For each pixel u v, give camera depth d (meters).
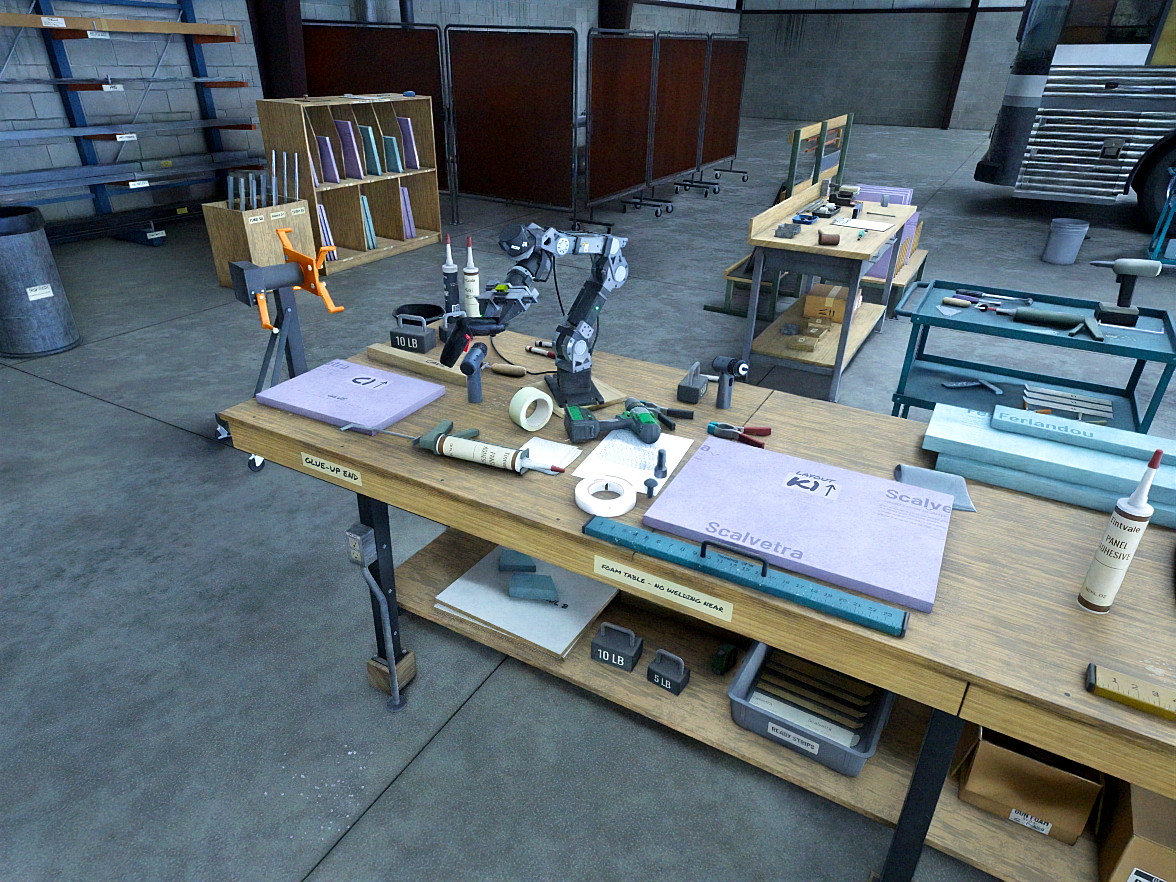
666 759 2.136
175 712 2.254
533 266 1.831
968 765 1.691
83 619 2.599
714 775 2.094
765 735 1.843
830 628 1.323
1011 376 3.444
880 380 4.599
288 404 1.997
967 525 1.603
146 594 2.716
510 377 2.250
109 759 2.111
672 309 5.747
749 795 2.043
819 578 1.426
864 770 1.780
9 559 2.882
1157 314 3.094
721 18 18.647
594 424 1.876
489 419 1.997
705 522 1.542
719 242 7.718
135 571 2.829
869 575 1.401
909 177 11.700
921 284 3.426
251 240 5.630
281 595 2.721
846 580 1.401
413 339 2.385
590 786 2.054
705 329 5.359
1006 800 1.645
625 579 1.534
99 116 7.032
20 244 4.363
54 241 6.408
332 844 1.899
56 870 1.842
